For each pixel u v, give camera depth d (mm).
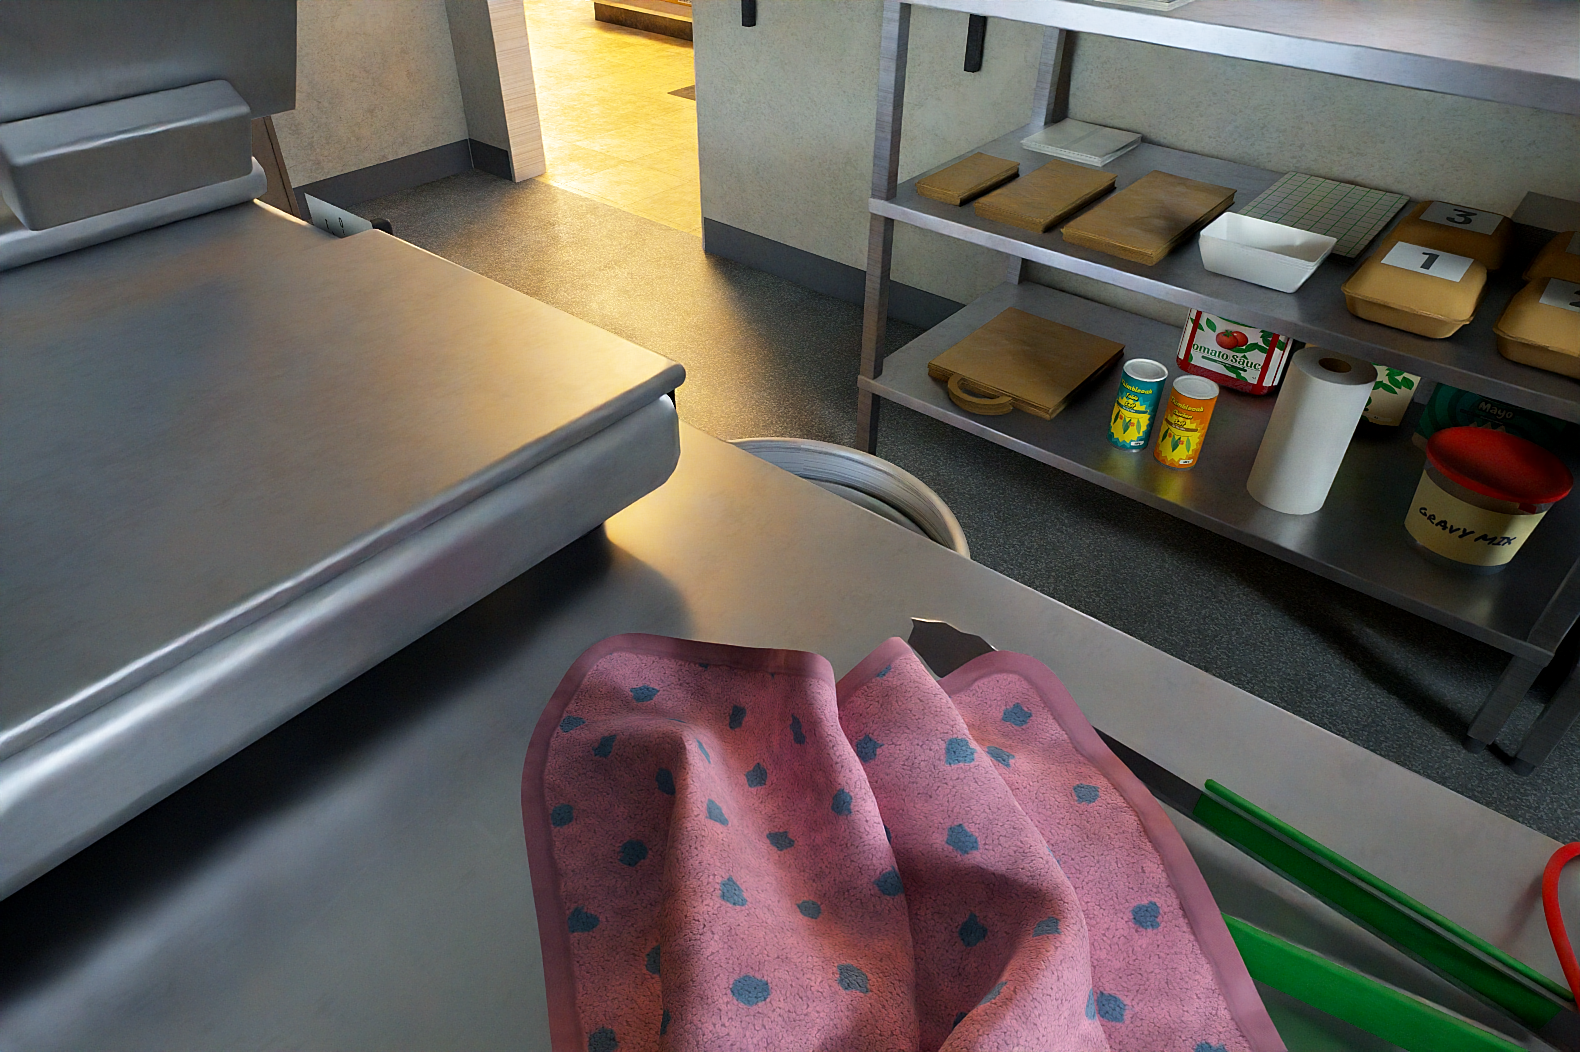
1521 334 1215
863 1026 238
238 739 297
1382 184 1731
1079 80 1976
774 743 312
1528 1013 257
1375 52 1112
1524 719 1524
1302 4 1292
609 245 2907
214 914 282
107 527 304
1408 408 1703
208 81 450
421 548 325
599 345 398
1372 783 322
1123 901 268
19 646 264
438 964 272
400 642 333
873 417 1934
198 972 269
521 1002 264
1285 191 1682
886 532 422
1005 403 1777
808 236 2615
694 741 301
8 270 471
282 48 465
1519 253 1495
